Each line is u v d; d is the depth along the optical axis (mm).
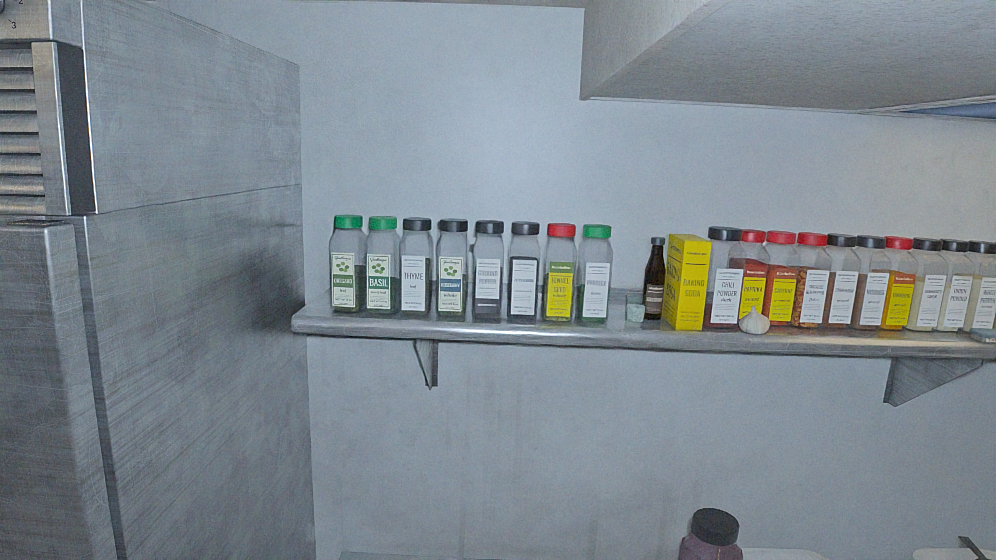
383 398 1493
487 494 1544
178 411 855
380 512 1563
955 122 1317
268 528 1216
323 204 1393
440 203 1386
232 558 1047
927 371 1324
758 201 1368
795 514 1539
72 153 618
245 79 1029
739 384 1464
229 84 971
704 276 1128
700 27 583
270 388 1209
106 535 697
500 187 1375
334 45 1316
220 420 990
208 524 954
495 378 1475
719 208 1374
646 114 1333
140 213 746
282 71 1197
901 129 1325
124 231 714
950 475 1507
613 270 1411
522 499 1545
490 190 1377
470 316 1193
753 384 1464
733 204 1371
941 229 1371
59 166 605
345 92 1337
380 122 1350
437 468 1531
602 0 1022
